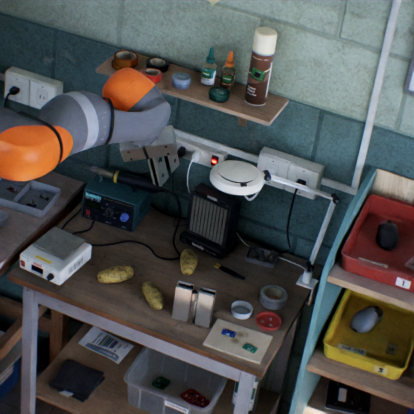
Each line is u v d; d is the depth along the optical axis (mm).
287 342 2992
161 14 2751
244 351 2544
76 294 2658
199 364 2612
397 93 2585
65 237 2743
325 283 2460
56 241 2723
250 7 2638
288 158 2773
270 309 2703
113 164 3050
